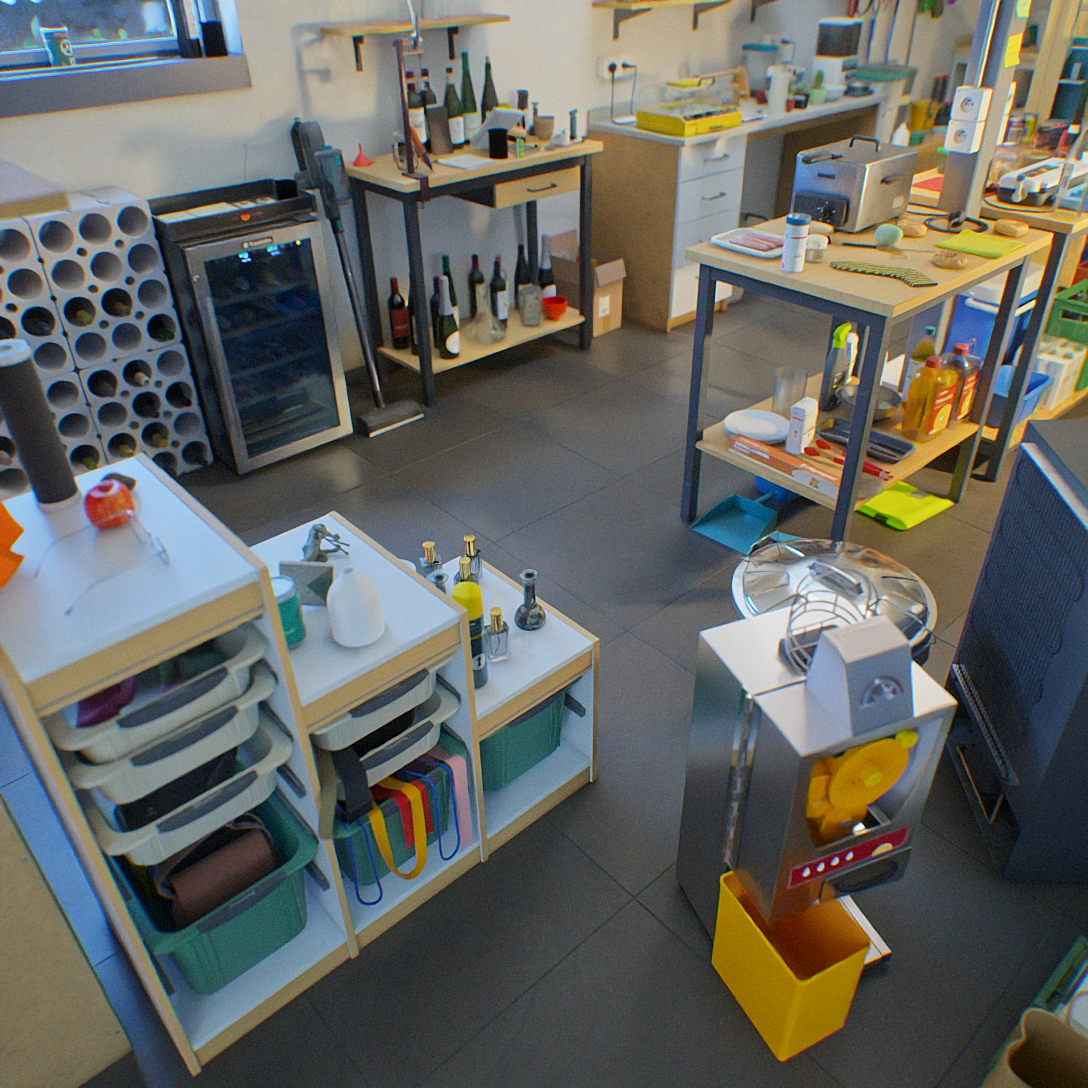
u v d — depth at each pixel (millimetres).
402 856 1799
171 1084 1593
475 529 3026
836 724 1350
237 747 1511
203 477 3339
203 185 3221
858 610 1458
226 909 1489
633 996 1710
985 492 3166
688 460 2922
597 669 1943
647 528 3014
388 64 3494
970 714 2046
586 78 4153
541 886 1907
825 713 1369
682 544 2934
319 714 1449
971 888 1887
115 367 3038
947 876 1911
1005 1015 1669
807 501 3136
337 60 3356
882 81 4814
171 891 1560
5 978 1393
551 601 2701
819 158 2518
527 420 3676
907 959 1761
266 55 3182
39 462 1340
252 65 3165
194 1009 1626
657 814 2055
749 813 1504
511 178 3579
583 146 3713
